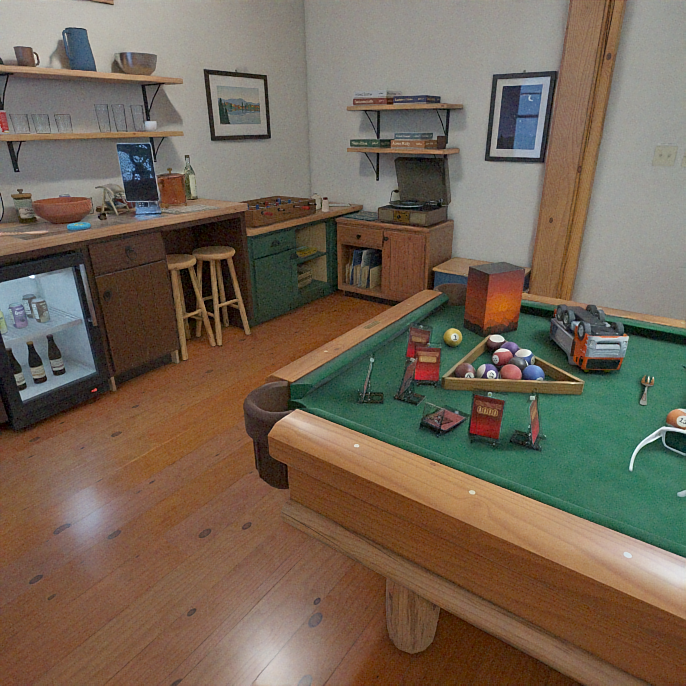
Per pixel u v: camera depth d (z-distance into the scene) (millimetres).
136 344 2870
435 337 1608
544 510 822
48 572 1708
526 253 3747
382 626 1515
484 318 1577
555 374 1332
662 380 1330
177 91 3352
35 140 2728
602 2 2882
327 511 1092
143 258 2783
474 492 863
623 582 705
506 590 874
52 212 2548
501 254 3859
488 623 885
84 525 1907
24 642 1477
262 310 3675
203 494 2062
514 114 3465
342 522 1075
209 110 3568
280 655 1435
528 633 854
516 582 855
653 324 1581
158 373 3069
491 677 1374
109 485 2118
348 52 4024
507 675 1379
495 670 1391
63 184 2897
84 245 2517
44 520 1933
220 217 3185
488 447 1062
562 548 755
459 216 3951
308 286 4218
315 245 4267
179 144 3455
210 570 1710
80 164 2949
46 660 1427
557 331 1531
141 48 3089
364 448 983
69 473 2193
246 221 3466
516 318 1636
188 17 3297
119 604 1592
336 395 1270
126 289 2741
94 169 3022
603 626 784
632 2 2913
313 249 4159
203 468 2218
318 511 1111
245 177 4007
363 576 1683
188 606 1583
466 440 1086
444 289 1979
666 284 3292
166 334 3025
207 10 3398
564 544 758
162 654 1440
